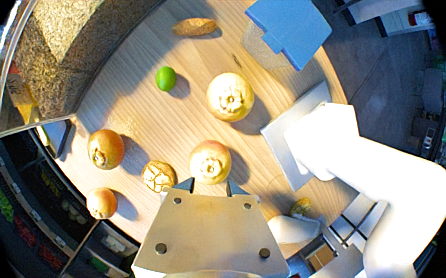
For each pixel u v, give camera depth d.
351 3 0.649
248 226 0.081
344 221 0.813
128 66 0.225
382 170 0.101
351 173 0.149
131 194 0.297
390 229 0.073
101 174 0.276
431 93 0.789
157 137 0.268
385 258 0.064
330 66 0.258
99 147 0.192
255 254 0.059
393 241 0.063
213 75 0.247
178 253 0.056
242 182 0.312
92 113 0.238
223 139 0.281
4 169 0.369
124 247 1.239
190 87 0.249
